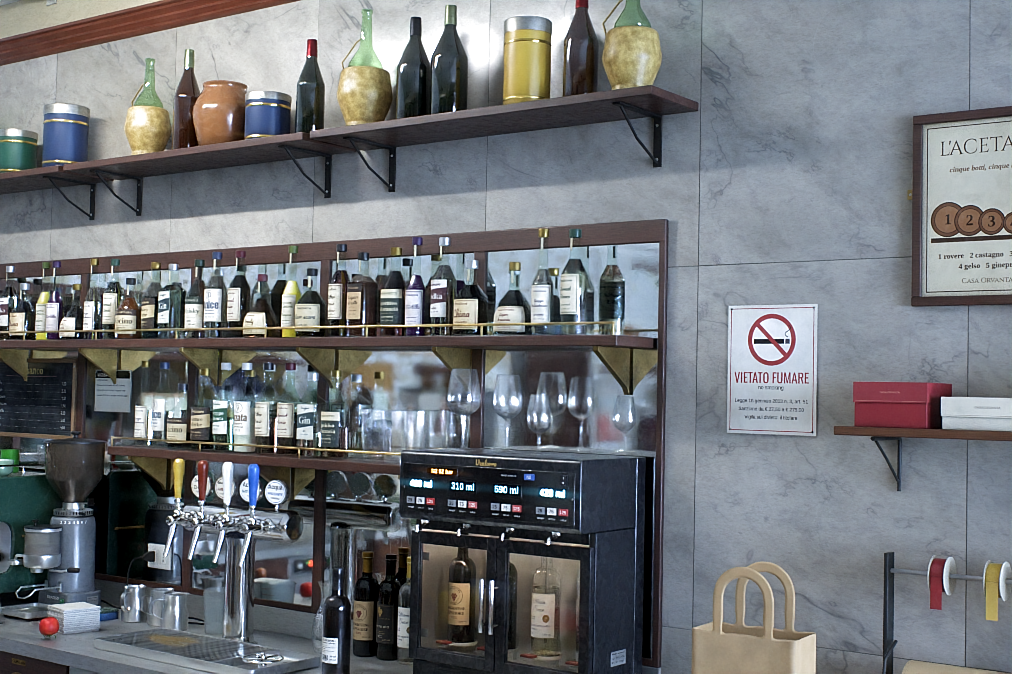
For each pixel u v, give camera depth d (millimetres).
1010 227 3055
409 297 3930
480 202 3973
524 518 3410
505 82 3708
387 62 4216
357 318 4034
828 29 3350
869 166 3271
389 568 3984
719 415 3479
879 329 3238
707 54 3548
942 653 3113
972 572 3080
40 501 4746
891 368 3216
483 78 3988
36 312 5016
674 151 3593
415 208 4120
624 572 3475
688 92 3576
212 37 4707
